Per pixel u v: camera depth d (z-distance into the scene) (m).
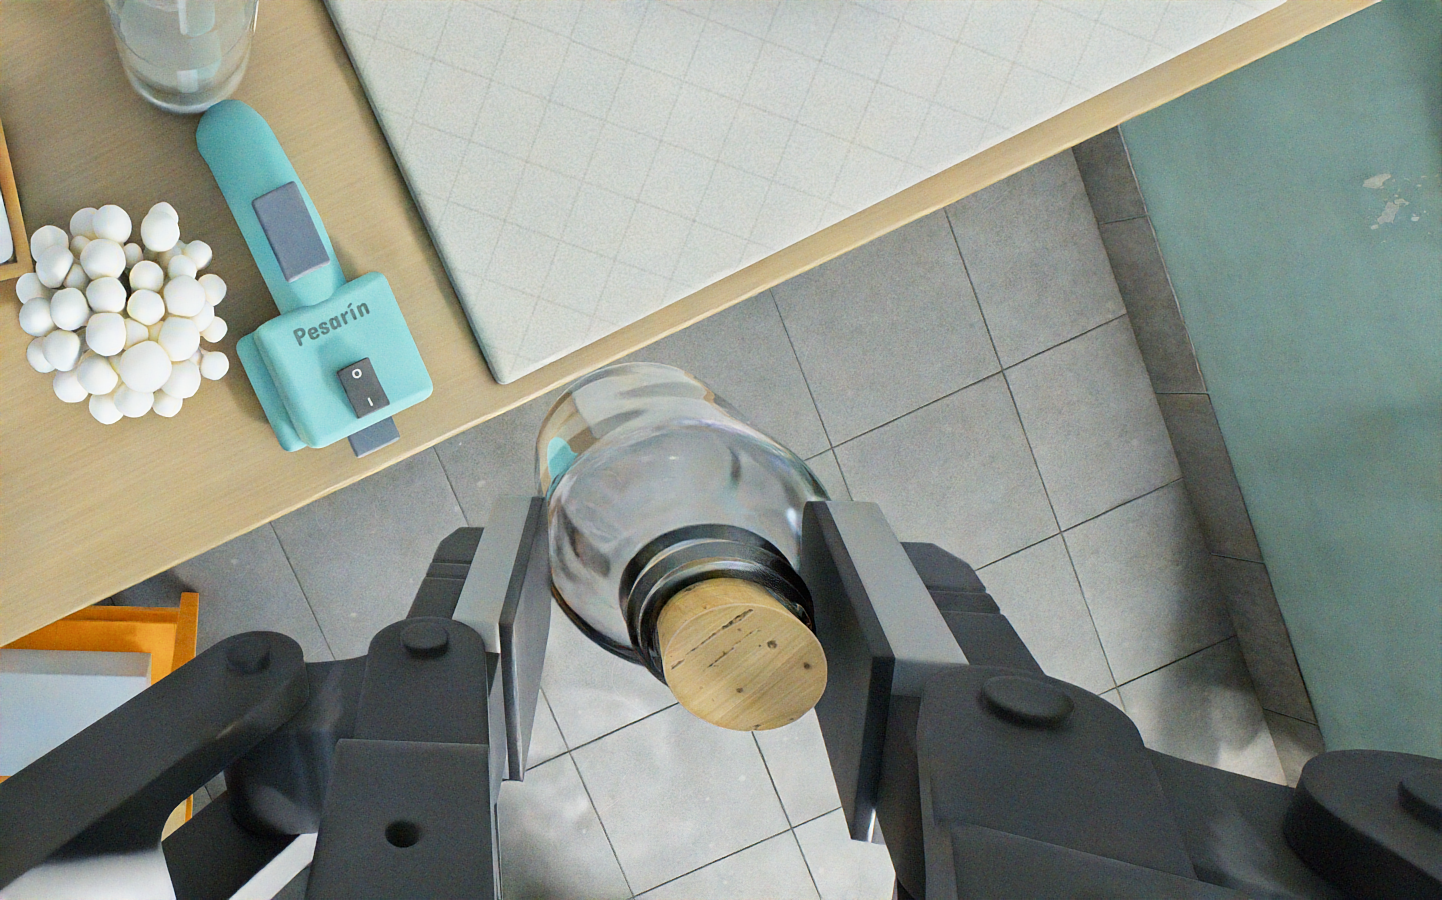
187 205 0.420
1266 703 1.359
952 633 0.079
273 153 0.363
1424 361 1.007
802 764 1.380
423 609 0.100
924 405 1.315
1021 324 1.298
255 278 0.424
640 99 0.403
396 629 0.088
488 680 0.085
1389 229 0.985
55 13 0.409
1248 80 1.045
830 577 0.088
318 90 0.413
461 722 0.073
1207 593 1.348
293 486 0.436
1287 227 1.072
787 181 0.407
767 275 0.424
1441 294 0.969
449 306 0.426
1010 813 0.054
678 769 1.381
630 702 1.367
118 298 0.348
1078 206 1.277
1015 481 1.326
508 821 1.390
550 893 1.405
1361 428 1.092
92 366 0.355
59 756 0.079
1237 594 1.326
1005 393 1.310
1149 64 0.402
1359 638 1.199
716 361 1.303
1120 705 1.370
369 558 1.338
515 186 0.407
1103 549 1.340
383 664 0.083
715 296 0.426
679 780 1.383
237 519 0.438
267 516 0.438
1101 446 1.320
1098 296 1.293
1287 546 1.233
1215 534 1.318
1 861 0.067
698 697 0.088
